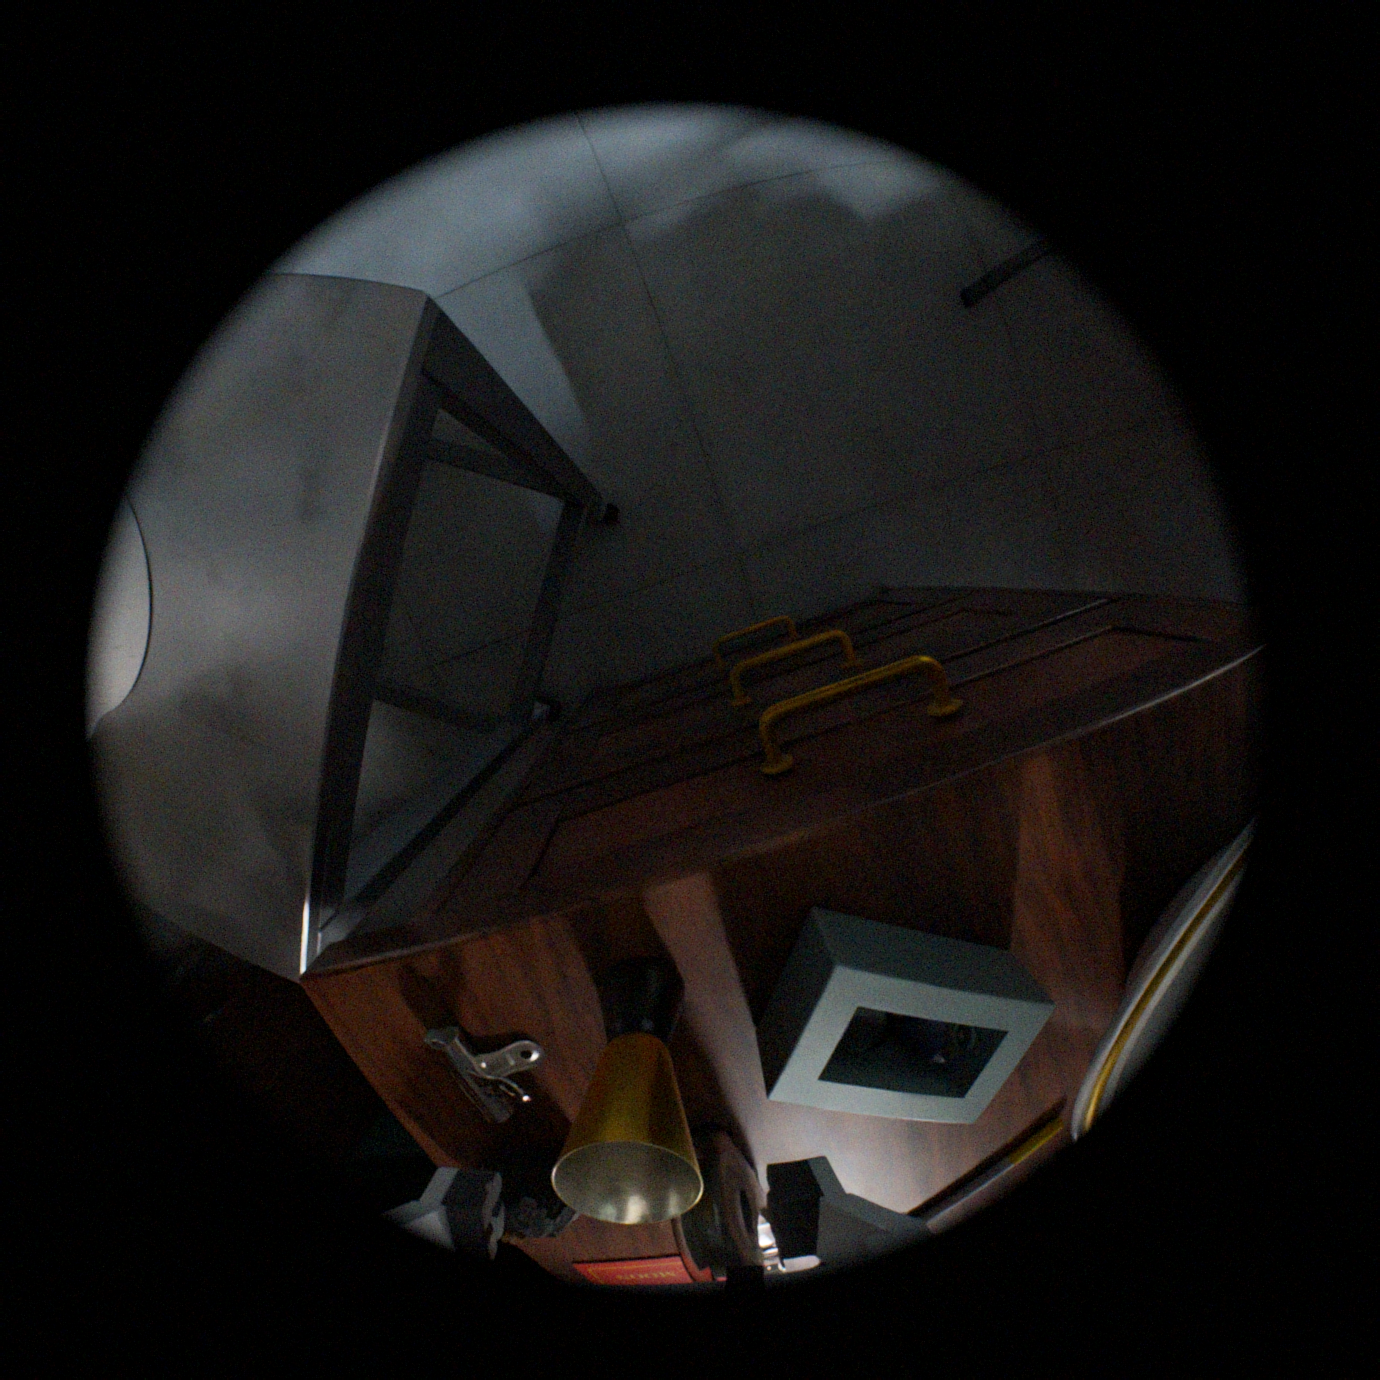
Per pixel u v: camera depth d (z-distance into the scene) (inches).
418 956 8.36
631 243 30.98
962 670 14.40
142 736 9.88
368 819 39.71
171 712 9.76
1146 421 33.04
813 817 8.17
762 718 12.27
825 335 32.32
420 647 36.77
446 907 11.32
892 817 7.81
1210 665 7.62
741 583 35.87
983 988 7.03
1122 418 33.09
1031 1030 7.13
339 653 9.55
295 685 9.64
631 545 35.31
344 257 30.62
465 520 34.89
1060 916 8.25
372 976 8.47
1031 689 11.88
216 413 8.47
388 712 37.81
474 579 35.76
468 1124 9.27
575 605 36.17
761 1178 9.63
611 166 29.68
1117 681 10.20
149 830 10.39
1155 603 13.59
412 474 10.13
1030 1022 7.09
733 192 30.17
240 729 9.84
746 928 8.22
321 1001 8.63
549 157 29.40
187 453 8.61
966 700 12.71
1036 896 8.15
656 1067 6.44
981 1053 7.47
